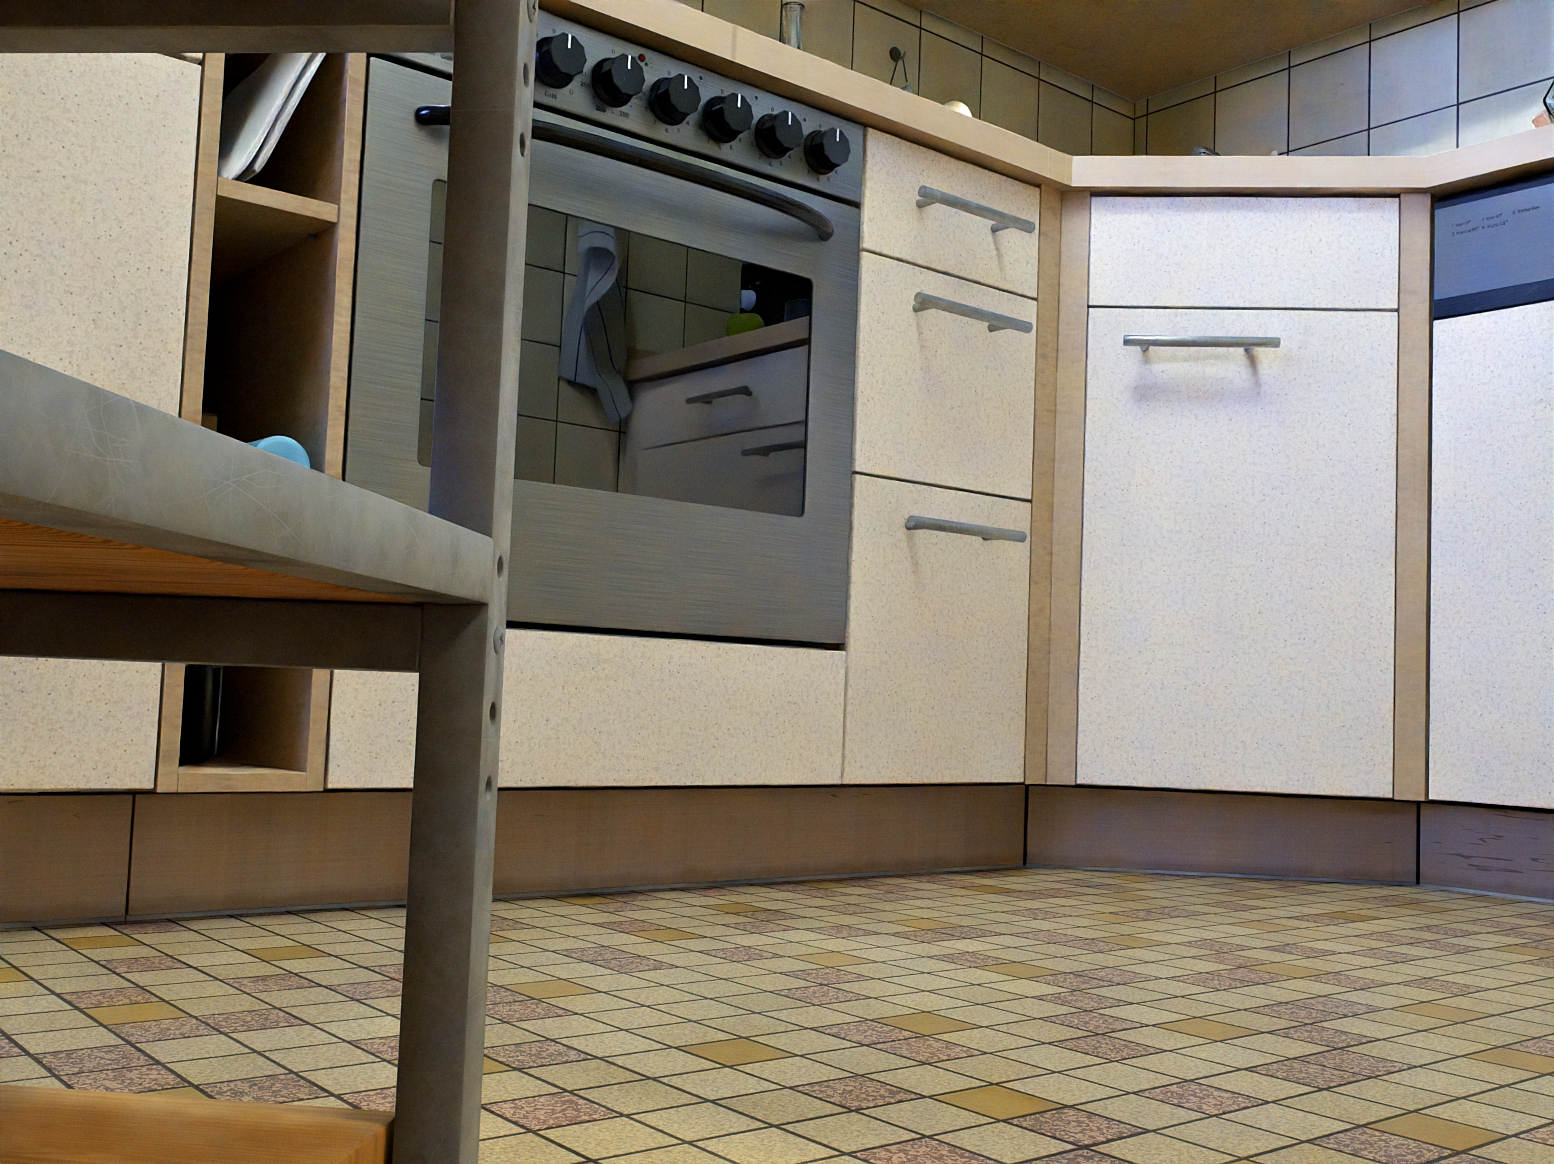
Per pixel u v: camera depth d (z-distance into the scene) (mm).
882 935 1342
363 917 1328
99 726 1193
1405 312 1891
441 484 506
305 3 523
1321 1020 1043
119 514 267
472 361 508
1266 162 1905
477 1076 506
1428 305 1889
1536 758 1748
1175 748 1882
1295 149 2765
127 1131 475
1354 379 1892
